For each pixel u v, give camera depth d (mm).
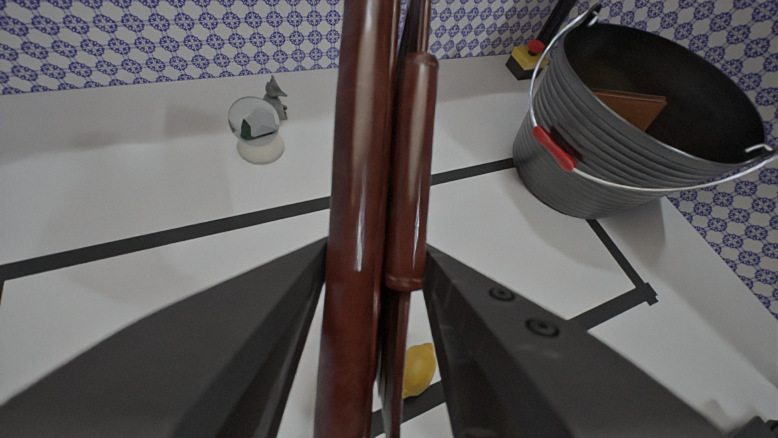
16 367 345
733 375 489
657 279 558
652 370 470
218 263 440
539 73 809
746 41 515
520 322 57
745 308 559
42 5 445
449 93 729
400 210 85
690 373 478
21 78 510
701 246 618
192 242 449
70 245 418
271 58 632
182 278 422
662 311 526
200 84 608
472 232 541
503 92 768
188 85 601
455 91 736
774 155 391
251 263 448
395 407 85
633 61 590
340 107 88
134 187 476
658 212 646
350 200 83
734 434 410
